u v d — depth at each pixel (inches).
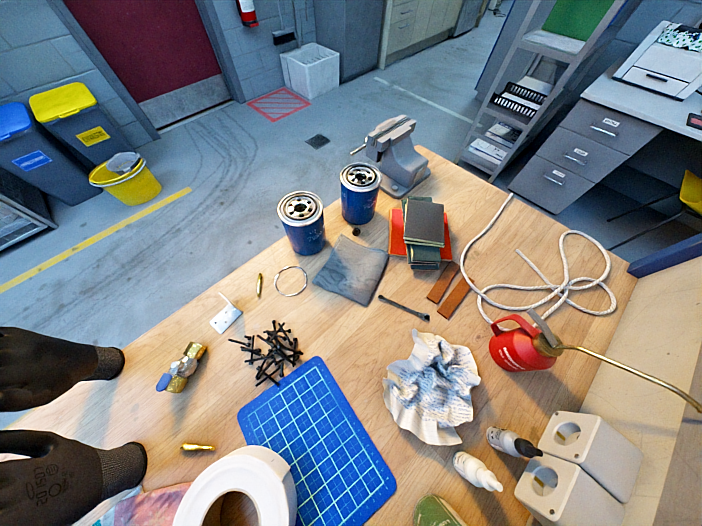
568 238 22.10
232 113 97.22
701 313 13.22
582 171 56.33
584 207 69.77
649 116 43.17
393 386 15.64
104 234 65.68
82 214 69.56
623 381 14.08
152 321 53.02
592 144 52.14
